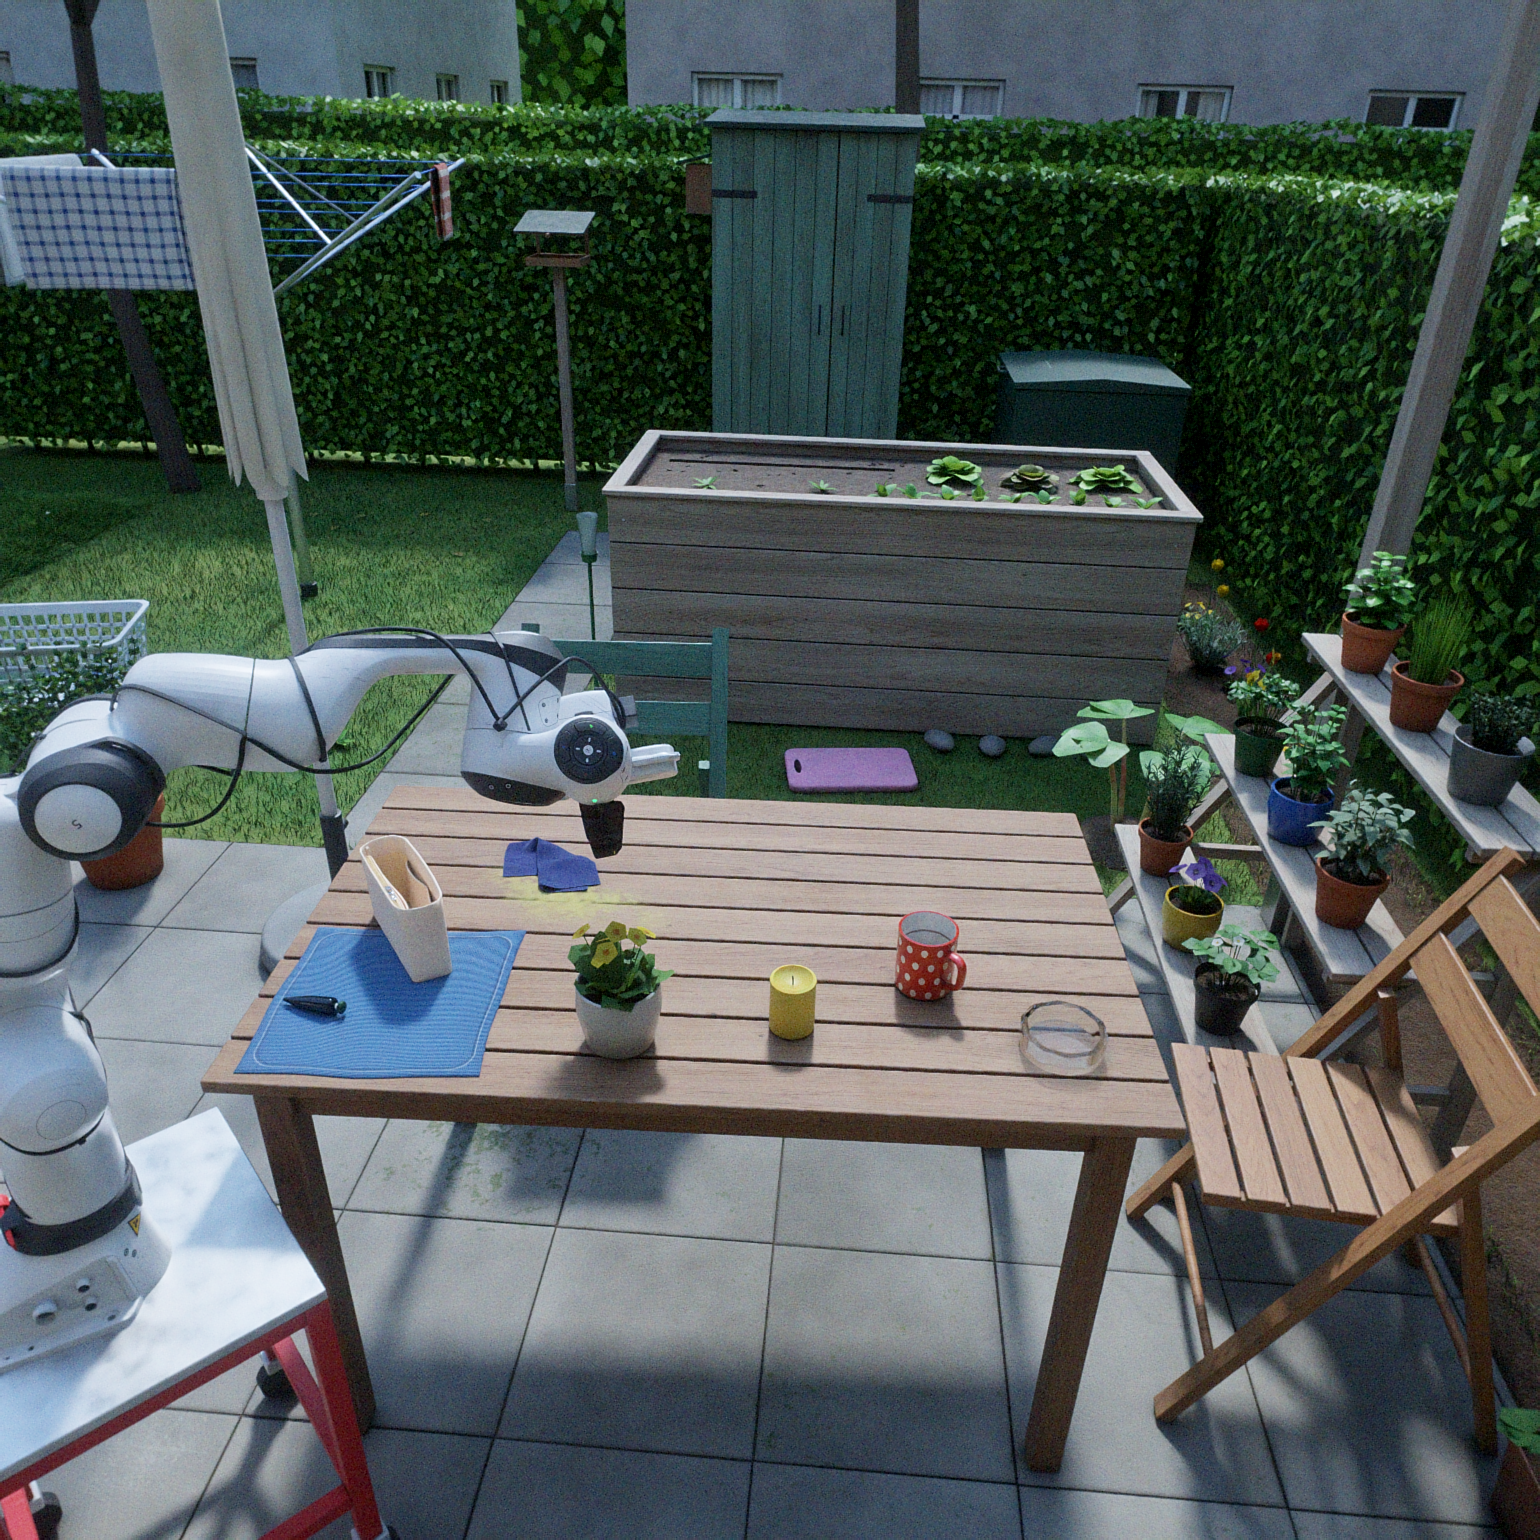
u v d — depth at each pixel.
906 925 1.630
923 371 6.130
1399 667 2.235
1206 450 5.763
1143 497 3.940
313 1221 1.591
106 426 6.615
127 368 6.428
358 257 6.104
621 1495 1.750
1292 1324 1.726
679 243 5.958
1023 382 5.139
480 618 4.798
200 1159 1.537
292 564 2.449
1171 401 5.140
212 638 4.546
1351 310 4.130
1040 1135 1.482
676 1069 1.485
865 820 2.031
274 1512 1.717
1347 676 2.429
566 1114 1.497
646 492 3.634
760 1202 2.232
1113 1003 1.620
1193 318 6.023
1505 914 1.724
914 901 1.821
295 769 1.173
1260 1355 1.978
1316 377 4.264
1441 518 3.410
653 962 1.488
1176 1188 2.132
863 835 1.988
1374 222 3.925
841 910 1.796
